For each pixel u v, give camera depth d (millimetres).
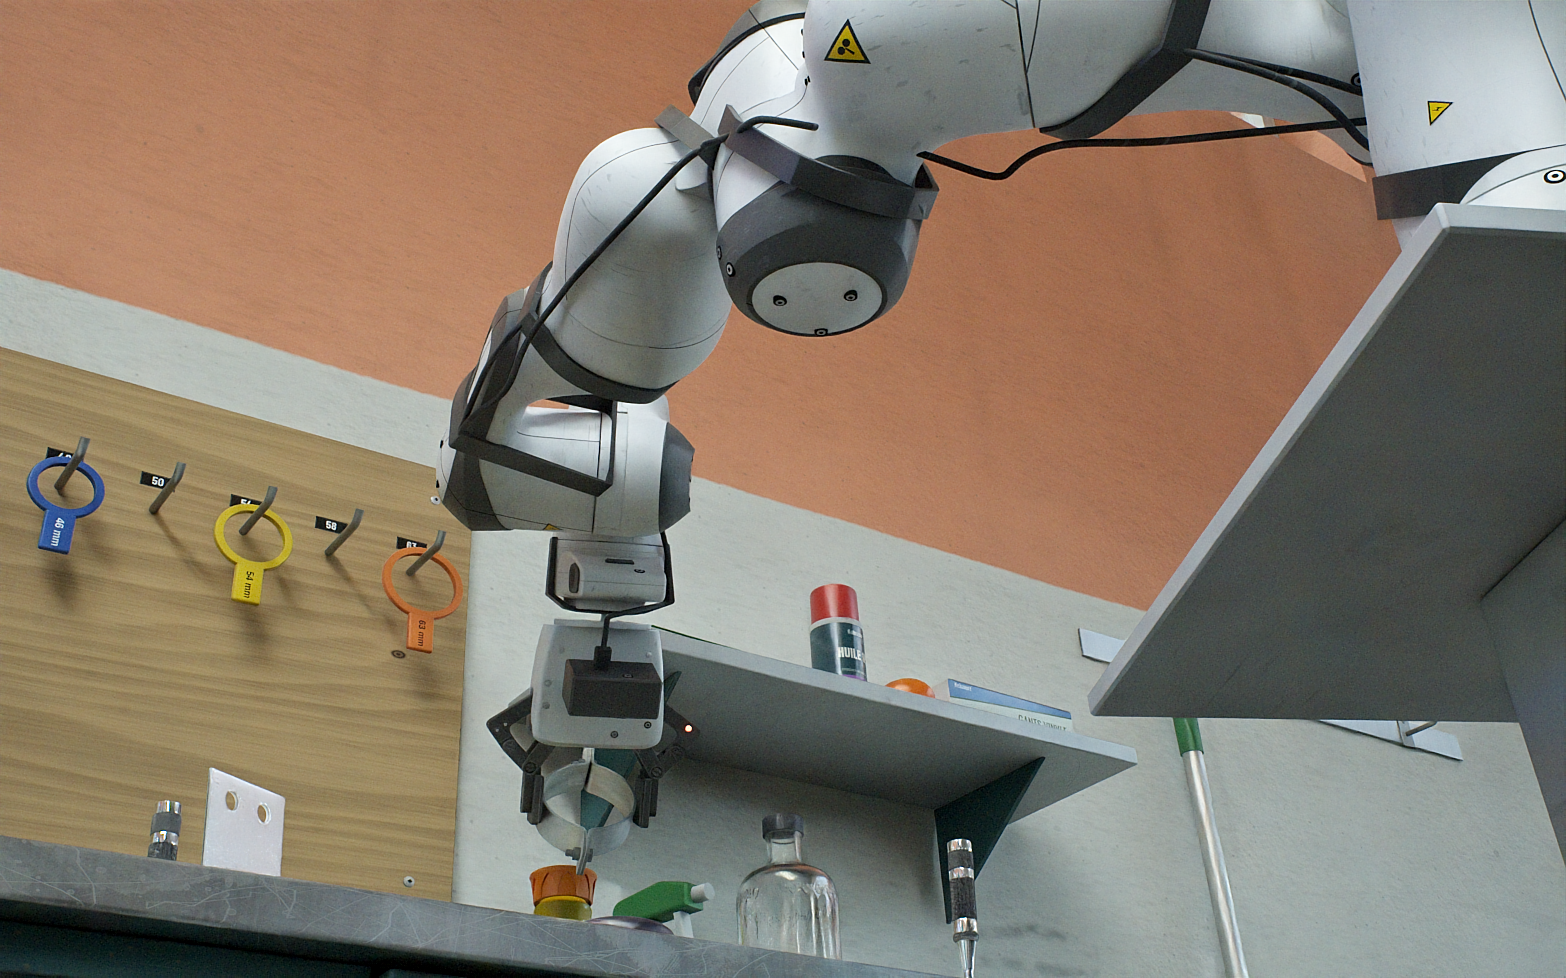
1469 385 553
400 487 1658
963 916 1170
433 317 1814
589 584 1279
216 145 1766
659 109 2203
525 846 1559
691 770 1706
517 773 1592
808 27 864
